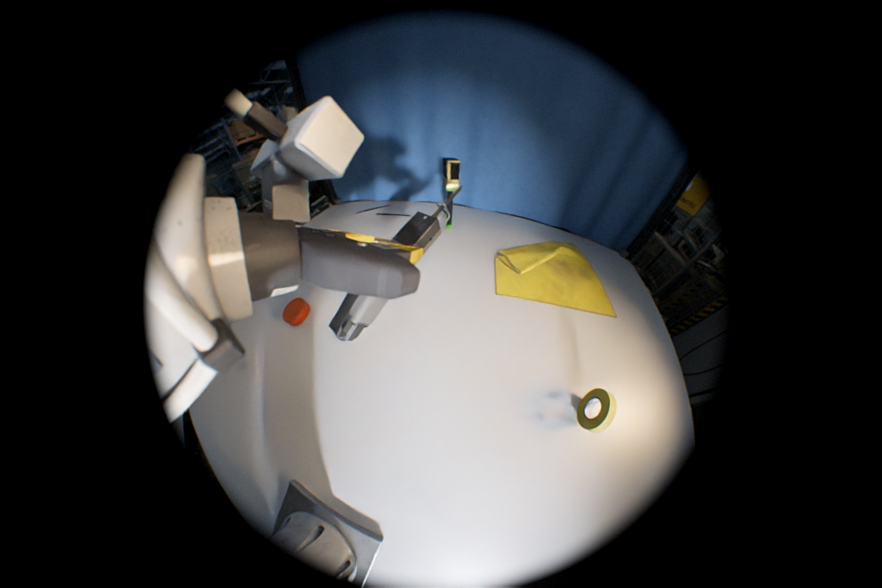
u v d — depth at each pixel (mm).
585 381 247
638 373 230
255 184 3589
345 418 224
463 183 649
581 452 167
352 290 70
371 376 274
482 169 554
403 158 595
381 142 550
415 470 180
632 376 230
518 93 275
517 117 347
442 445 206
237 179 2869
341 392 252
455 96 346
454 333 328
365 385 263
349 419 224
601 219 509
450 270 440
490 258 472
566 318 341
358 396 250
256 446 152
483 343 314
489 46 164
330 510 115
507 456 188
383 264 68
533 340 312
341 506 127
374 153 595
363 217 683
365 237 156
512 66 203
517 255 461
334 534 83
